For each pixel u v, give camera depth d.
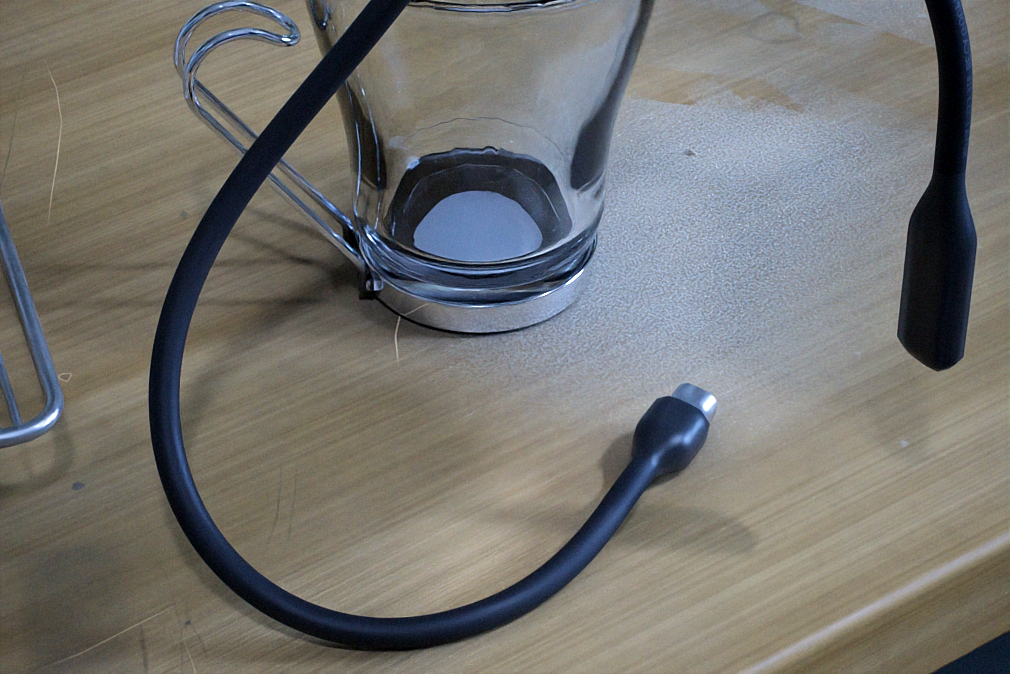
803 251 0.699
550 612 0.602
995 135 0.738
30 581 0.607
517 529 0.622
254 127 0.737
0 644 0.593
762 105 0.747
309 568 0.612
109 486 0.631
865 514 0.627
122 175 0.720
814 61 0.764
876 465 0.639
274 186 0.653
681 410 0.633
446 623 0.590
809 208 0.713
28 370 0.661
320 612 0.588
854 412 0.653
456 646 0.594
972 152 0.732
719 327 0.676
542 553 0.616
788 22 0.778
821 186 0.720
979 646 0.639
